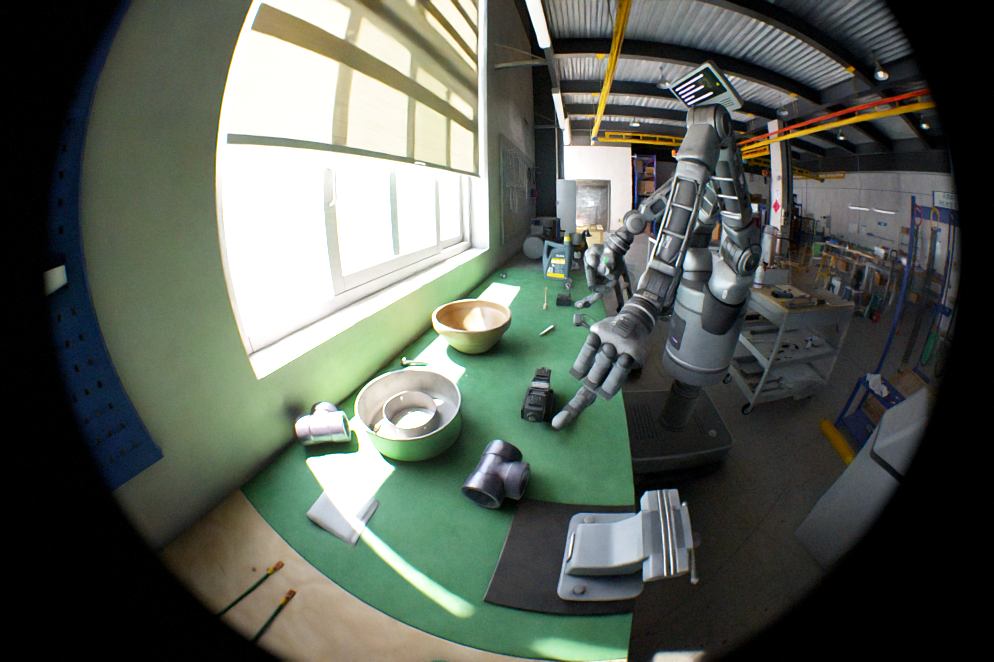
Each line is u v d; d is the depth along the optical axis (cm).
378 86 72.9
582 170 1133.5
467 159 153.0
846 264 284.6
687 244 50.7
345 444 43.4
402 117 89.0
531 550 23.4
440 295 119.3
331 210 71.6
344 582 12.3
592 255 84.7
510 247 248.0
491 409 60.8
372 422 52.2
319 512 23.5
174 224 19.5
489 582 17.8
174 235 19.7
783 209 512.3
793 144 597.3
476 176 166.7
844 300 73.0
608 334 44.2
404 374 63.3
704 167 44.4
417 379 64.5
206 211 26.1
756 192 1118.4
